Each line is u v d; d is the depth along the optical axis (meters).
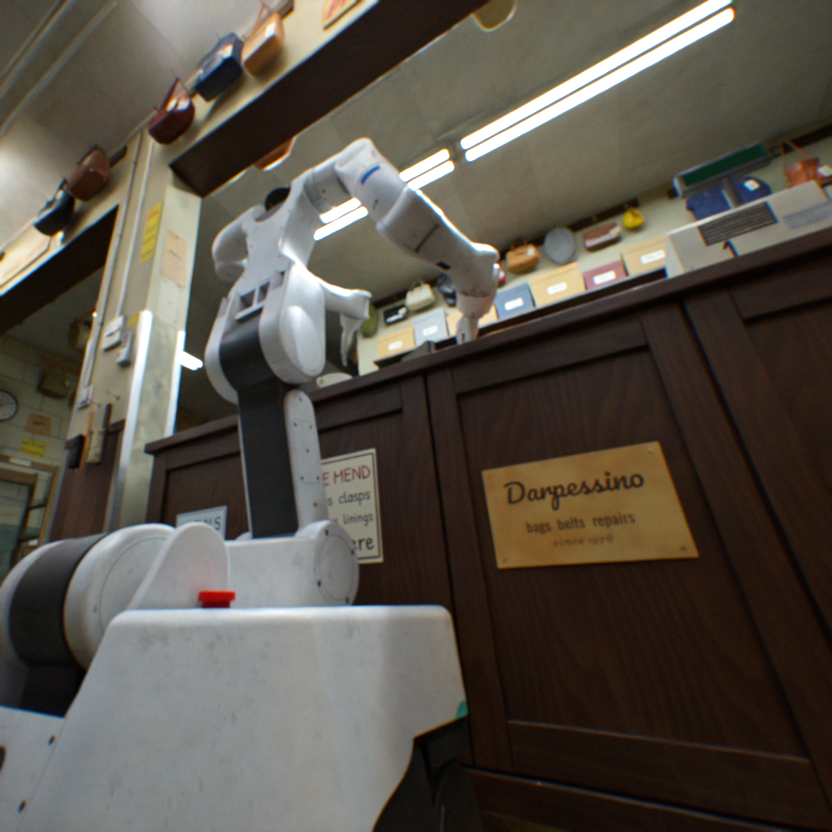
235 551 0.586
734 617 0.654
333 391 1.162
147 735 0.359
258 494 0.831
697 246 0.976
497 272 1.055
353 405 1.139
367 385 1.112
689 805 0.616
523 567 0.821
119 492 1.521
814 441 0.669
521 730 0.736
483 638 0.807
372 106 2.443
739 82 2.400
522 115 2.425
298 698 0.436
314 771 0.409
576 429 0.847
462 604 0.845
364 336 3.929
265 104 1.873
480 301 1.094
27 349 4.474
